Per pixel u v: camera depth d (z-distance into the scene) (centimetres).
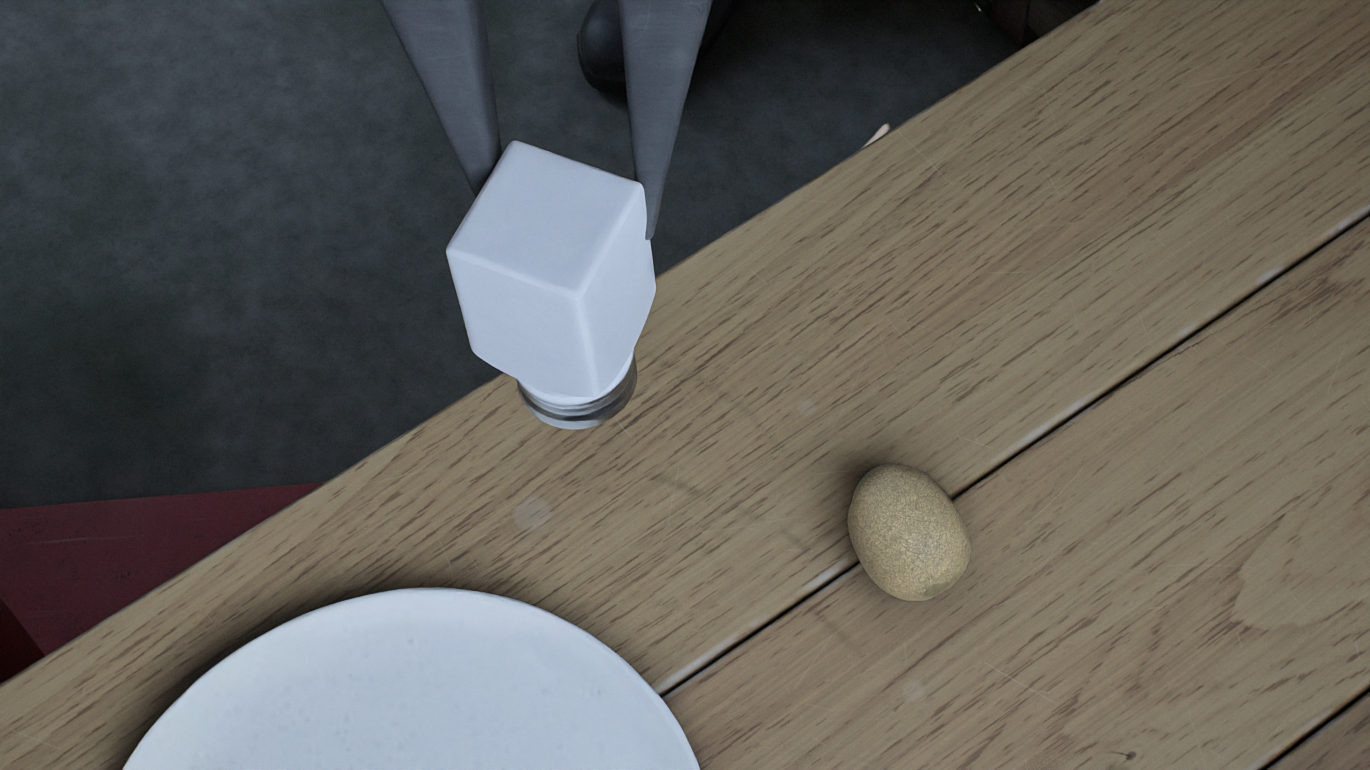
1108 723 80.8
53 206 199.5
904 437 86.8
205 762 80.4
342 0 209.6
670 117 64.9
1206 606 82.8
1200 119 93.5
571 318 65.0
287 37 207.7
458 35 64.1
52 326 193.4
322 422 187.7
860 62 203.8
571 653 81.4
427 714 81.1
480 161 66.7
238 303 193.8
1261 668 81.6
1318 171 92.0
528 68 204.9
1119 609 82.9
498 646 82.0
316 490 86.6
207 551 180.9
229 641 83.7
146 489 185.3
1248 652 81.9
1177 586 83.3
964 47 204.2
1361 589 82.9
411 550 85.2
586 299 64.4
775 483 86.0
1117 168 92.5
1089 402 87.6
